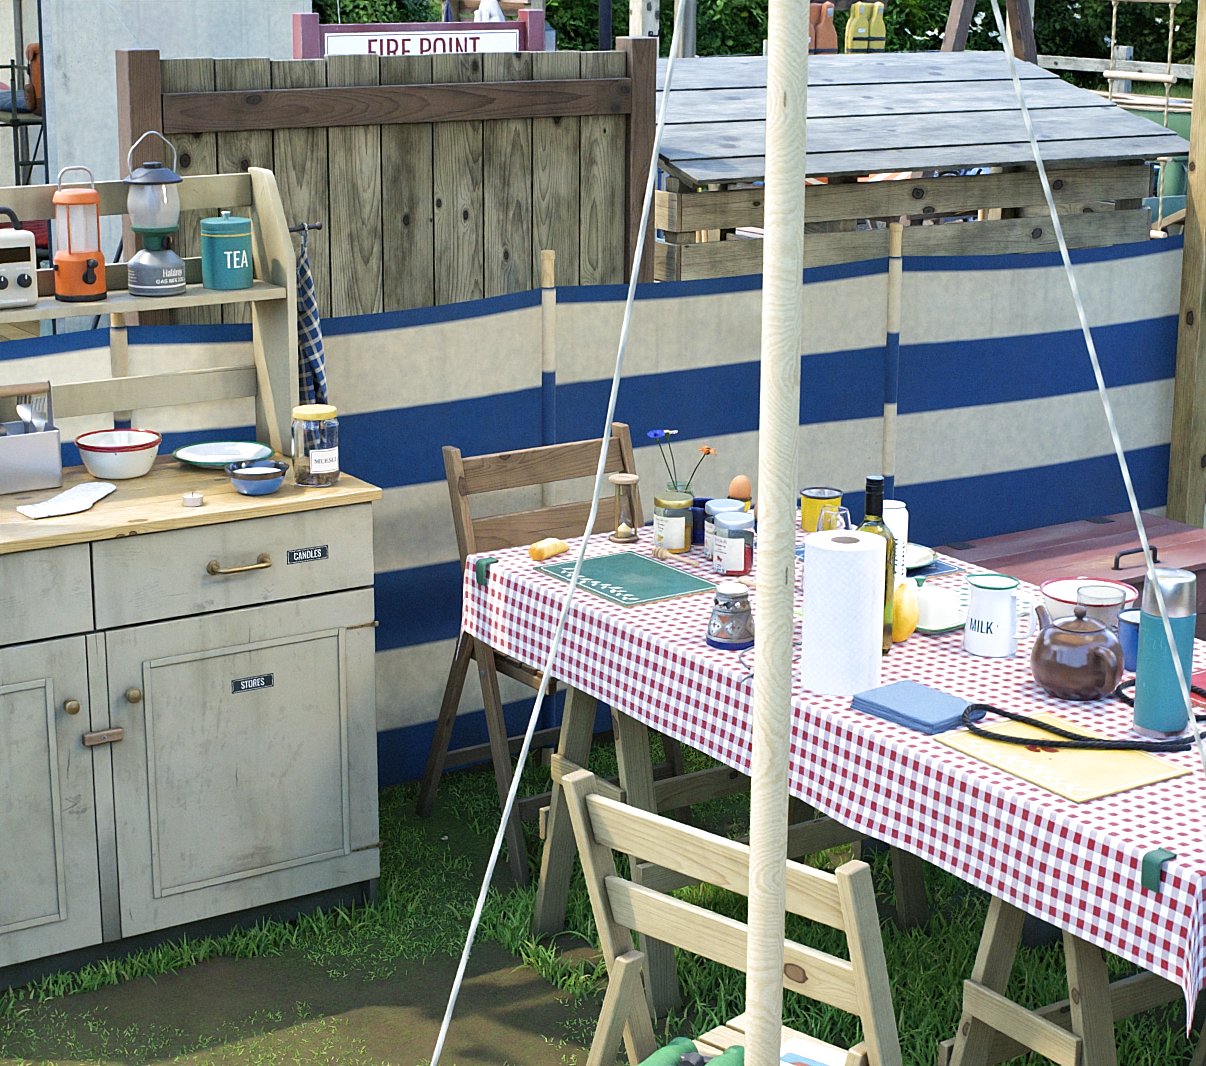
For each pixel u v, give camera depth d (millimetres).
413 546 4931
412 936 4378
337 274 4880
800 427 5539
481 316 4917
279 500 4178
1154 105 14986
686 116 5543
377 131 4862
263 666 4228
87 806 4086
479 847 4813
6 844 4012
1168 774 3149
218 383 4563
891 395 5625
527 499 5097
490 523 4653
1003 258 5730
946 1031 3958
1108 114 6209
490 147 5026
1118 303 5988
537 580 4105
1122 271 5973
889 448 5658
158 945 4284
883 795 3308
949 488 5798
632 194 5236
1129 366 6064
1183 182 12882
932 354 5679
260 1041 3949
